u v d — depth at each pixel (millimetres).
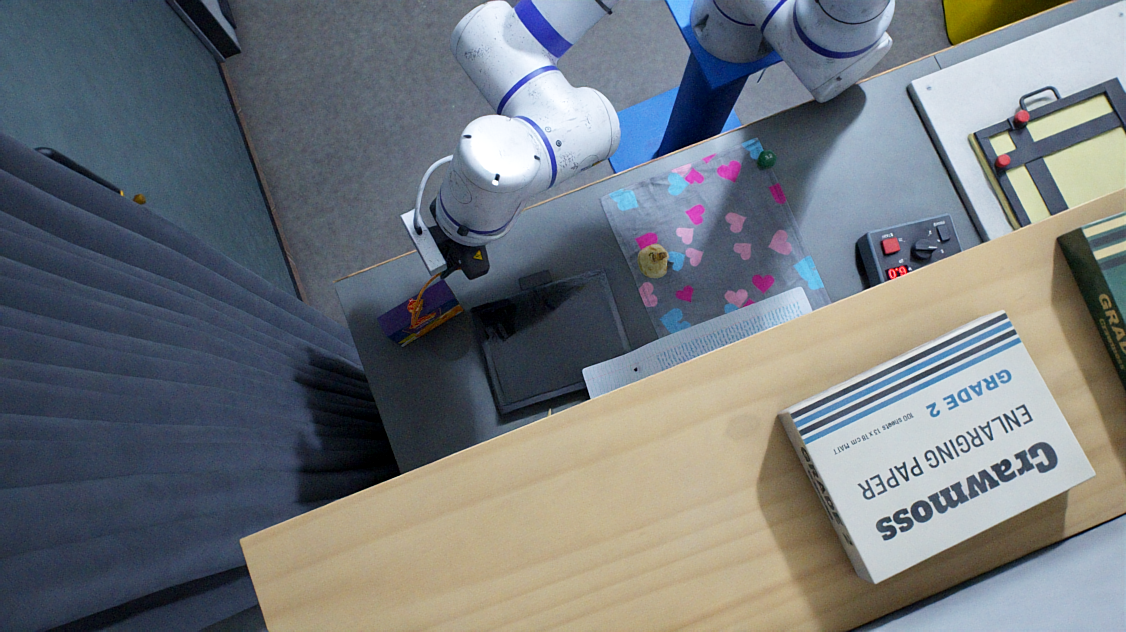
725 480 636
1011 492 602
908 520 598
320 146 2470
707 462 639
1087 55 1532
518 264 1486
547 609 620
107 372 843
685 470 638
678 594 622
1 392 649
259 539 628
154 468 866
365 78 2508
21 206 800
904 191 1511
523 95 1014
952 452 607
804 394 648
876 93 1544
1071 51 1533
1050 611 517
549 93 1012
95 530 725
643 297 1474
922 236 1436
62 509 668
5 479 632
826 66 1387
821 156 1523
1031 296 662
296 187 2448
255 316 1420
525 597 621
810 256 1489
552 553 627
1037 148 1475
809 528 630
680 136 2164
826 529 630
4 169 809
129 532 783
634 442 641
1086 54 1532
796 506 633
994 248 669
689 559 626
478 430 1434
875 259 1431
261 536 628
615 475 637
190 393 987
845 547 622
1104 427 644
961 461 606
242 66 2514
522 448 640
